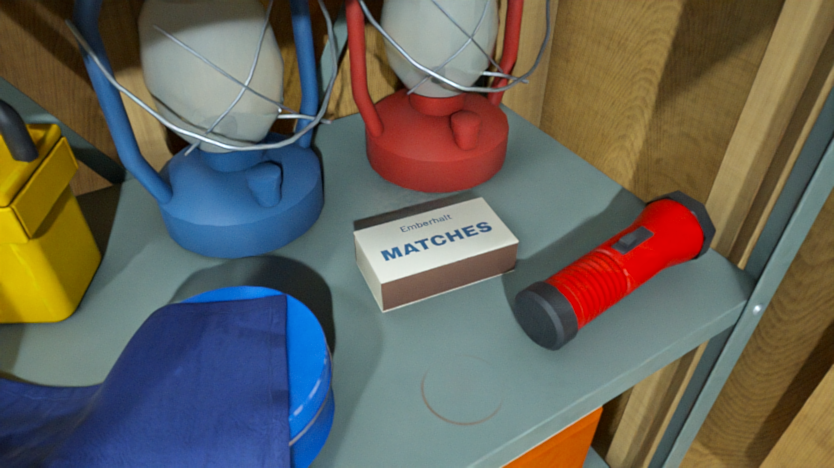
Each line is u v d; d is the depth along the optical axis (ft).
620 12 2.263
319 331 1.294
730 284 1.689
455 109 1.971
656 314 1.605
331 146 2.199
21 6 1.956
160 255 1.766
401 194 1.988
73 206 1.584
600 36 2.385
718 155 2.114
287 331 1.299
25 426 1.324
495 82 2.089
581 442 2.005
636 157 2.440
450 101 1.939
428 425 1.357
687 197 1.669
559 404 1.399
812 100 1.519
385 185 2.024
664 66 2.179
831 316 1.961
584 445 2.040
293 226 1.770
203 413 1.134
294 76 2.605
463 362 1.486
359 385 1.435
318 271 1.720
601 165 2.626
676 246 1.610
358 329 1.562
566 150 2.187
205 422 1.120
